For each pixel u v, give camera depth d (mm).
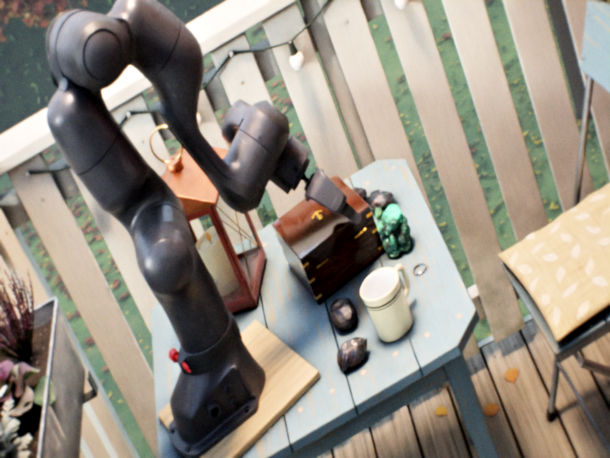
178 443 2218
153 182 2080
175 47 2006
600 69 2474
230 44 2682
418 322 2187
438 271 2274
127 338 2954
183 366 2175
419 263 2316
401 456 3066
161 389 2424
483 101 2834
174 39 2005
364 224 2367
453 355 2094
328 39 2735
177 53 2009
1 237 2682
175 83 2027
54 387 2073
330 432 2183
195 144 2085
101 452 2843
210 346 2153
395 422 3173
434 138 2855
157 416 2360
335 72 2770
